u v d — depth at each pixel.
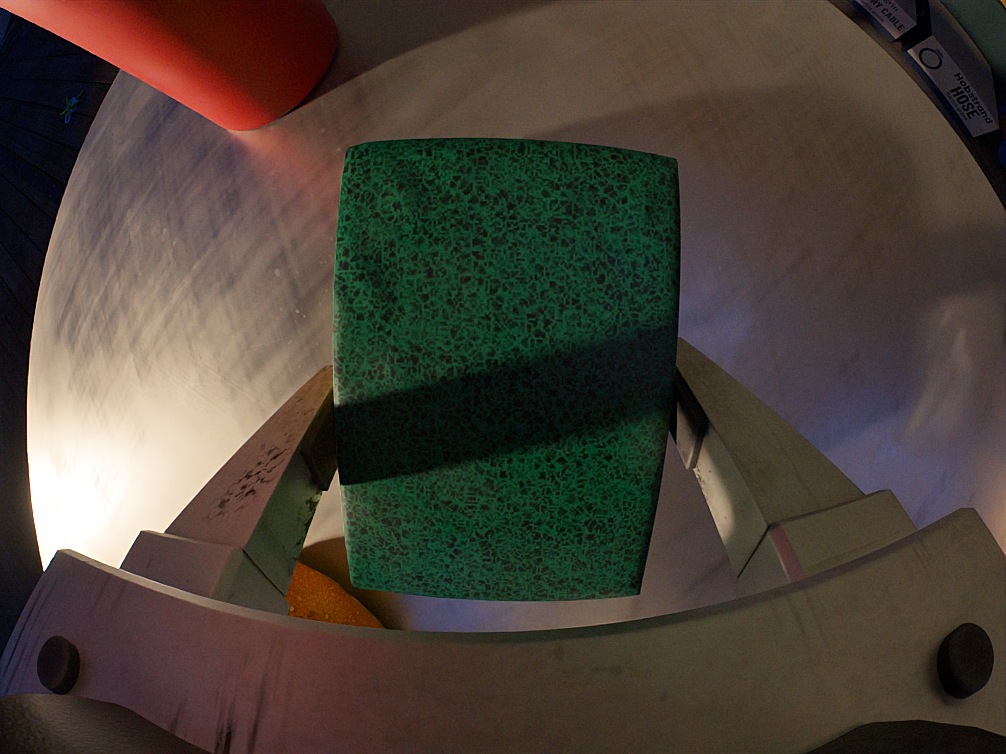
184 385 0.115
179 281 0.110
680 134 0.100
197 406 0.115
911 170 0.094
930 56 0.381
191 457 0.118
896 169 0.095
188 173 0.105
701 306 0.106
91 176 0.106
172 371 0.114
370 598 0.121
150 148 0.104
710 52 0.095
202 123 0.103
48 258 0.111
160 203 0.107
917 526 0.113
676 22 0.094
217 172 0.105
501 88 0.100
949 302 0.100
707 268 0.105
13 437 0.978
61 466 0.124
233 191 0.106
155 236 0.109
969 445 0.107
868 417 0.108
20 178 0.819
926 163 0.093
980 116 0.371
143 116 0.102
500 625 0.121
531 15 0.096
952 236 0.096
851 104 0.093
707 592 0.117
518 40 0.098
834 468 0.052
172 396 0.115
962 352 0.102
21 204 0.834
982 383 0.103
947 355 0.103
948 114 0.470
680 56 0.096
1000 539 0.113
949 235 0.096
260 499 0.061
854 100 0.092
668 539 0.115
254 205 0.107
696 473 0.074
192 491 0.120
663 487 0.113
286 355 0.112
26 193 0.828
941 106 0.470
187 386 0.115
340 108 0.102
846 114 0.094
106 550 0.128
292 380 0.113
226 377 0.114
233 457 0.071
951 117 0.470
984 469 0.108
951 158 0.090
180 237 0.108
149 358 0.114
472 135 0.102
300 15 0.073
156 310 0.112
